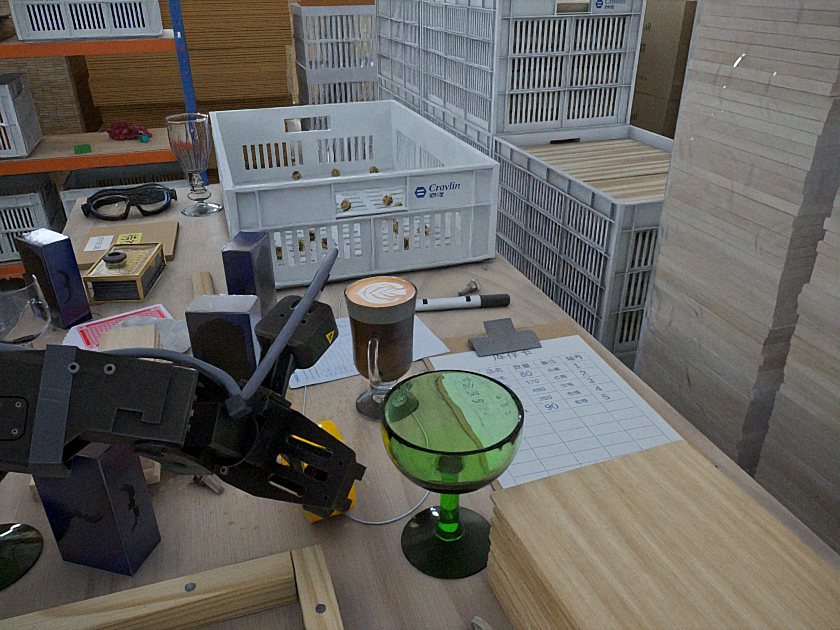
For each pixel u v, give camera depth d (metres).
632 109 2.986
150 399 0.371
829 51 0.788
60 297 0.898
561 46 1.947
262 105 3.748
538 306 0.972
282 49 3.625
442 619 0.507
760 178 0.913
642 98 2.908
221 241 1.215
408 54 2.683
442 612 0.513
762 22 0.874
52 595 0.530
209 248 1.185
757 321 0.967
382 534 0.584
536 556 0.444
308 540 0.579
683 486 0.502
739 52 0.916
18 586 0.538
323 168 1.551
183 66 2.701
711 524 0.468
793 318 0.953
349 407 0.753
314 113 1.488
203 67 3.552
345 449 0.455
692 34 2.640
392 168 1.594
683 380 1.145
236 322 0.699
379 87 3.177
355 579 0.541
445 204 1.049
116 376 0.369
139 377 0.373
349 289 0.695
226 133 1.451
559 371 0.809
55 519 0.536
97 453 0.493
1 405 0.345
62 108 3.400
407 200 1.017
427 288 1.030
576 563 0.438
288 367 0.465
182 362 0.395
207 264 1.121
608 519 0.473
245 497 0.626
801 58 0.823
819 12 0.796
